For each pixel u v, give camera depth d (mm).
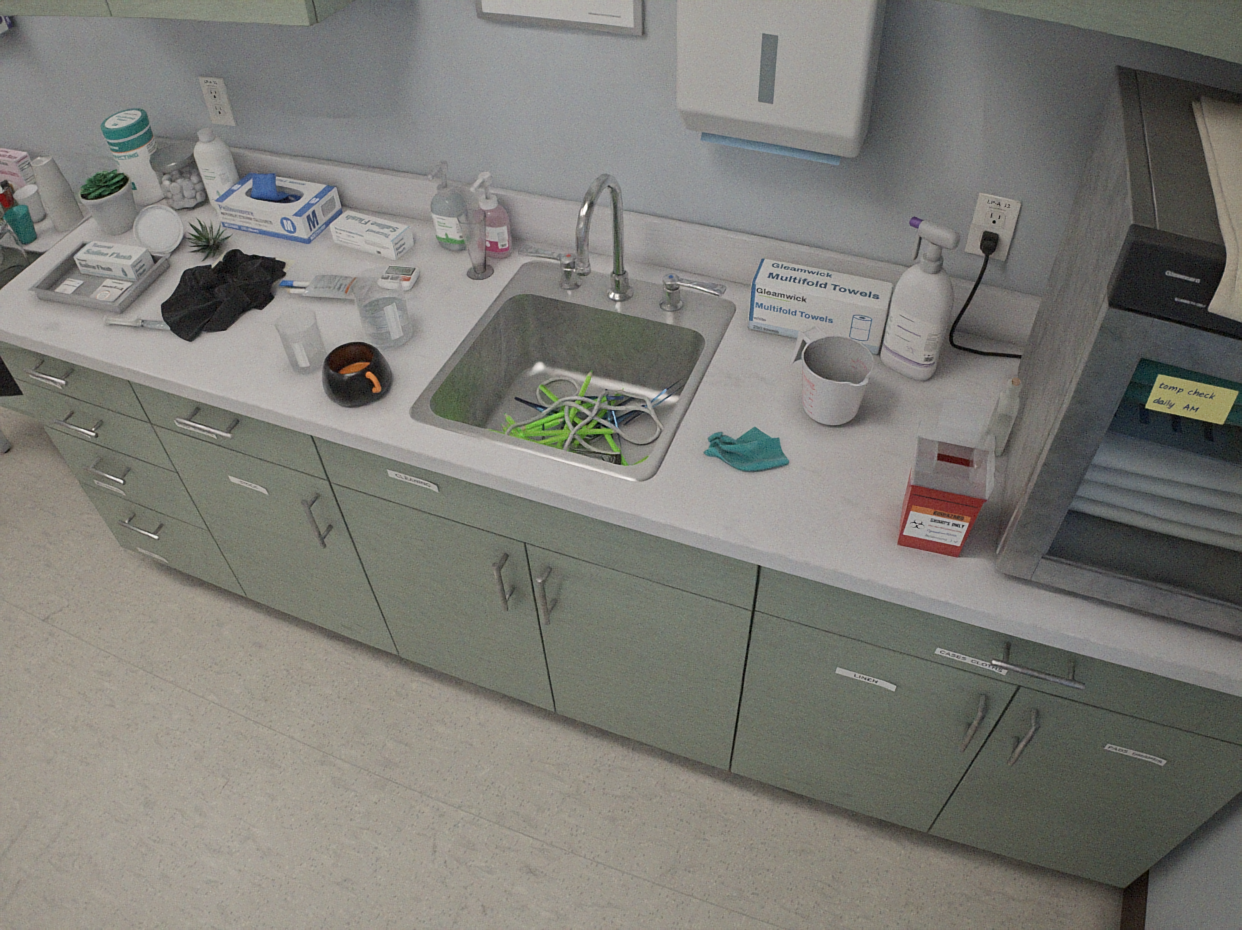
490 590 1709
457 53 1607
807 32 1232
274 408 1509
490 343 1670
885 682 1449
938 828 1748
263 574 2071
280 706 2122
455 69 1633
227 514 1920
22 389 1905
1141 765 1361
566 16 1469
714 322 1631
